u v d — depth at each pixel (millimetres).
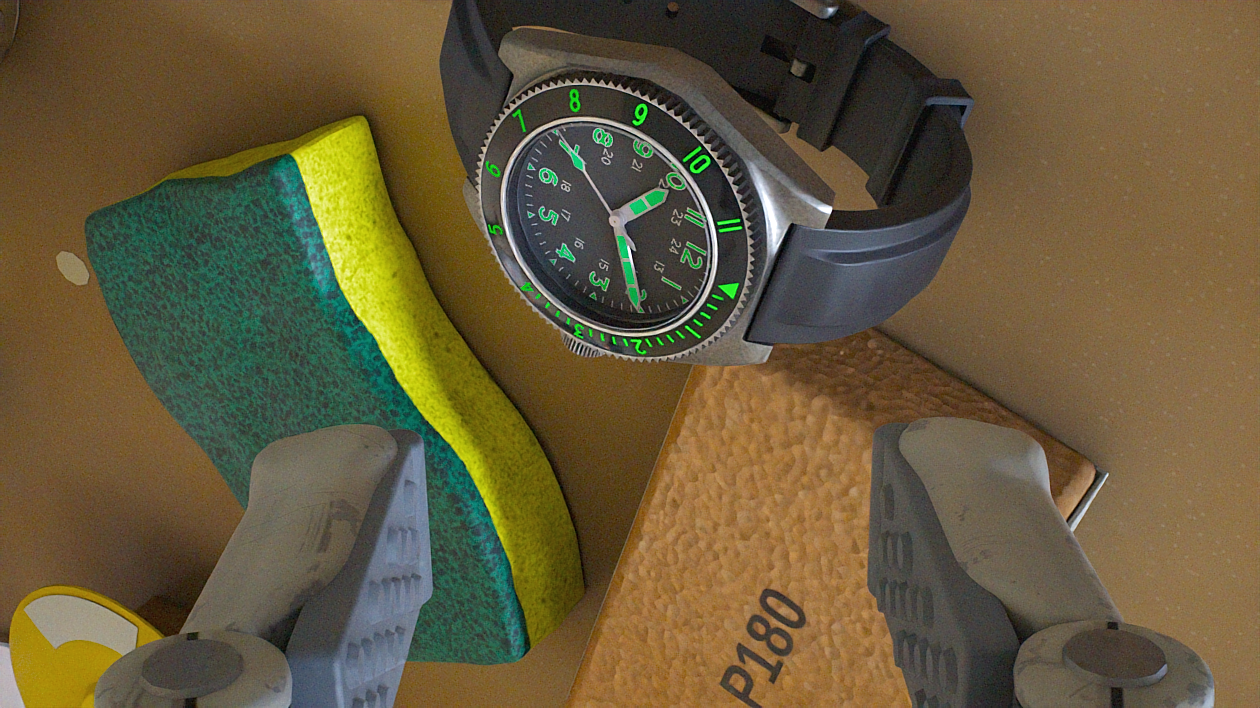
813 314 227
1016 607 115
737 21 269
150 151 372
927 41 262
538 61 222
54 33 372
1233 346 257
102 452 433
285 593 117
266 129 349
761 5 266
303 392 337
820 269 222
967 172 239
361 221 330
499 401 341
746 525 288
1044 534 125
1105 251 261
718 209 214
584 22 273
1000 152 263
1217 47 238
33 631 432
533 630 342
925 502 130
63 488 451
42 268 412
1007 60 256
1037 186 262
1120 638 109
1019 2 251
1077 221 261
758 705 305
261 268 328
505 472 336
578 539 353
